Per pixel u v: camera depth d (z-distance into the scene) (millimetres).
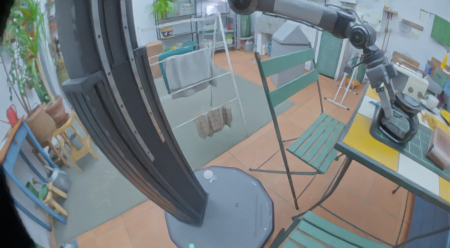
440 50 1167
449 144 207
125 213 545
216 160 1050
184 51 924
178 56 781
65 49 81
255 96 1815
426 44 1338
